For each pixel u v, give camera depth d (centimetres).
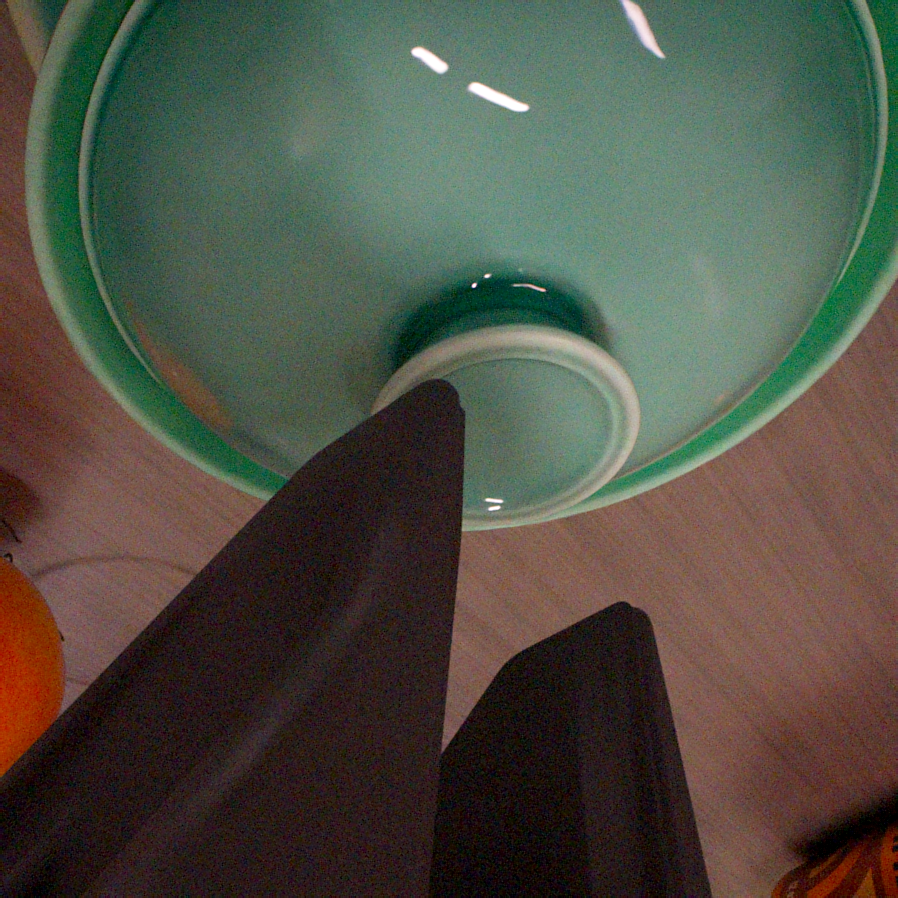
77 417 25.5
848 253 14.2
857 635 33.6
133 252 13.4
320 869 5.0
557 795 9.0
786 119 12.1
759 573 31.0
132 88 12.3
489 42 11.1
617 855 8.4
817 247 13.4
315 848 5.1
